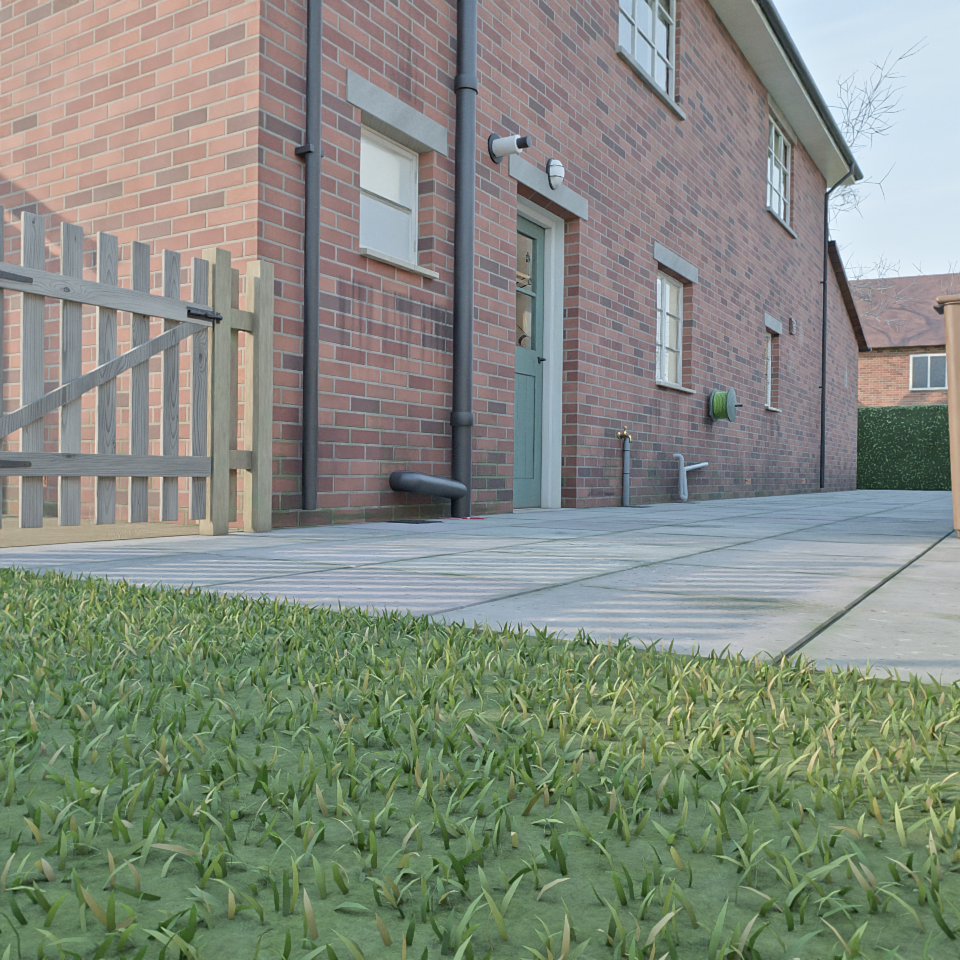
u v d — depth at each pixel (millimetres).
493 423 5222
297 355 3807
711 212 8764
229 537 3237
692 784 649
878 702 969
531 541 3220
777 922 489
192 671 1052
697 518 5064
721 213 9051
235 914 490
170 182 3876
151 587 1723
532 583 1989
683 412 8132
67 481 2819
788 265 11632
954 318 3582
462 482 4714
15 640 1206
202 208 3768
